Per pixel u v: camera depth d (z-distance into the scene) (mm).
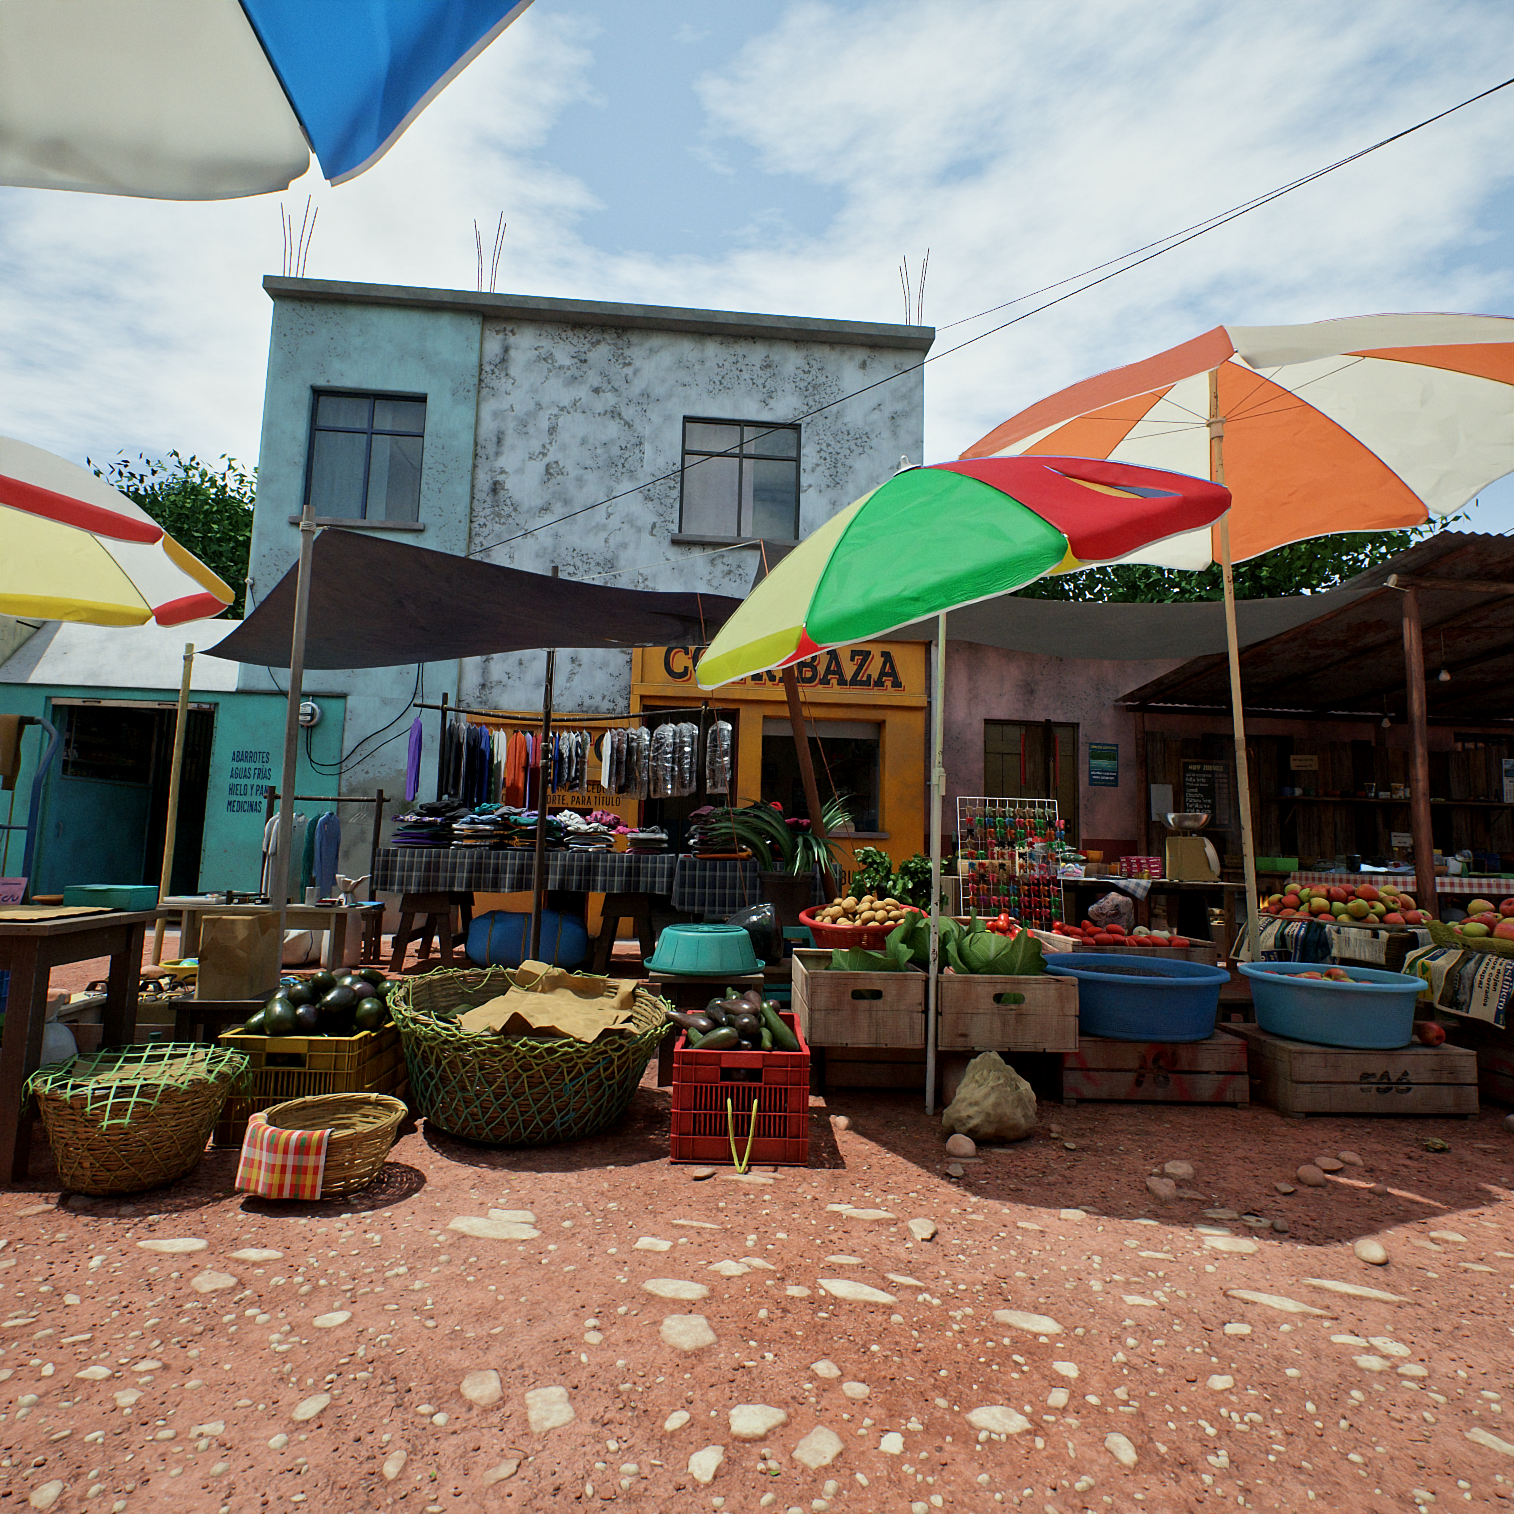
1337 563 15829
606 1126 2527
